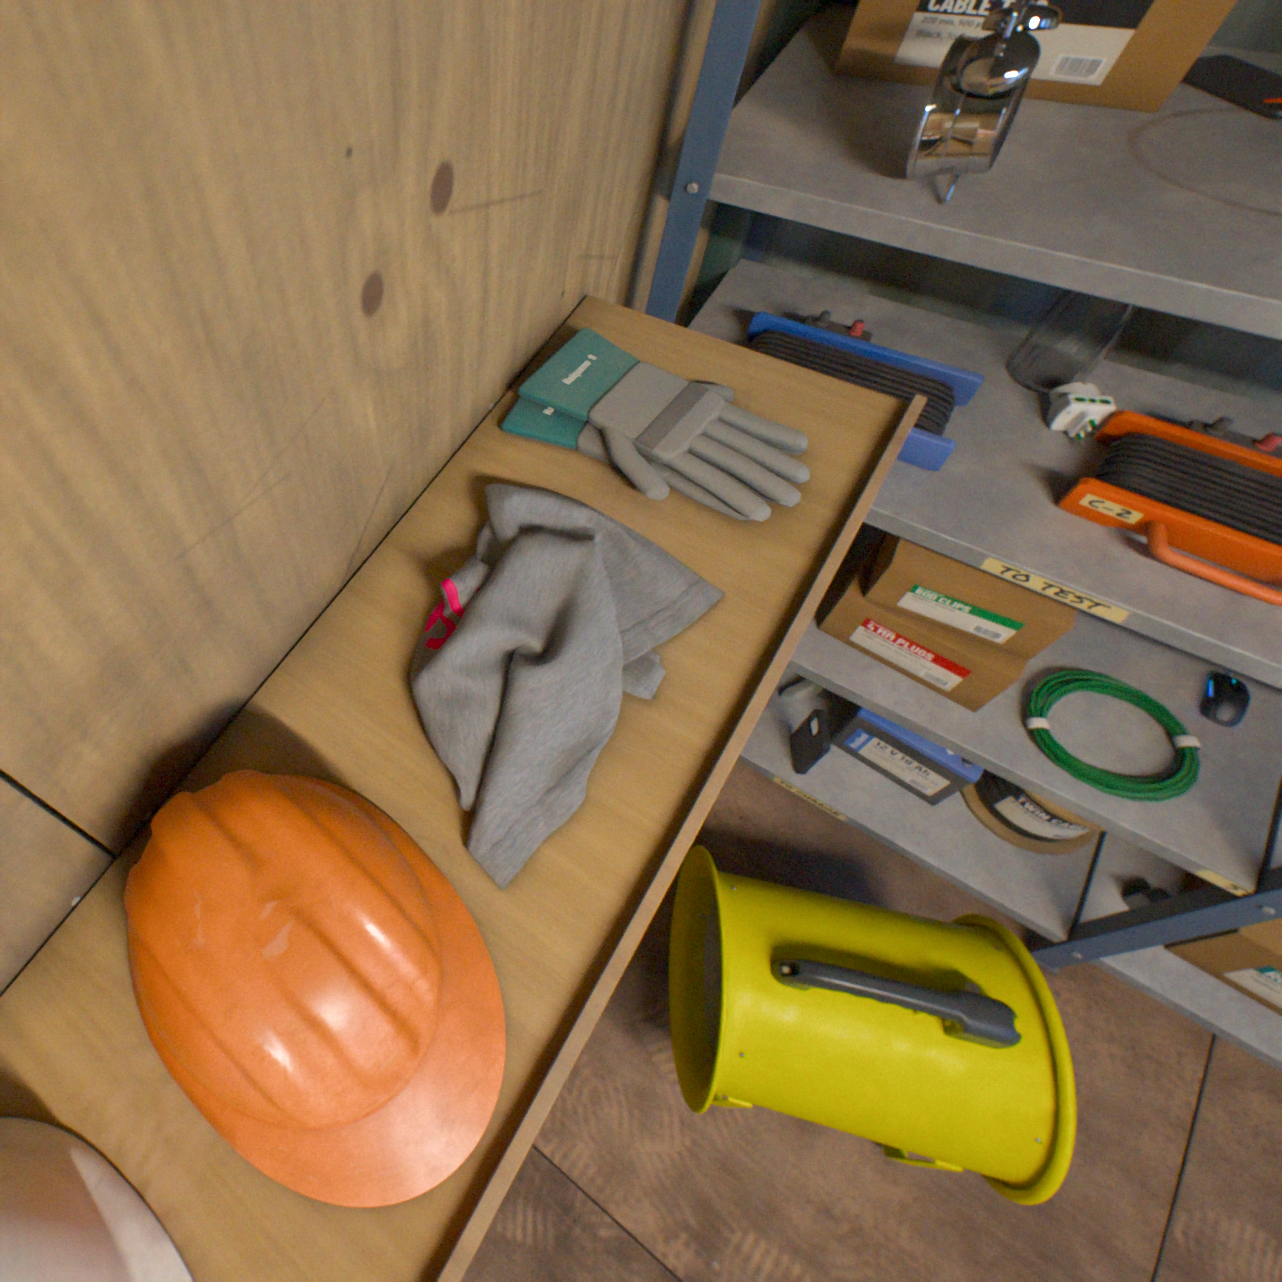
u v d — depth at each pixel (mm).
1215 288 648
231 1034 451
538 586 682
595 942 554
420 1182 490
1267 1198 1219
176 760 654
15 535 408
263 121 414
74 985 594
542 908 571
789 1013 1146
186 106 372
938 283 1144
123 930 610
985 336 1117
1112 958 1322
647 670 644
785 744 1594
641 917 547
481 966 548
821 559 688
